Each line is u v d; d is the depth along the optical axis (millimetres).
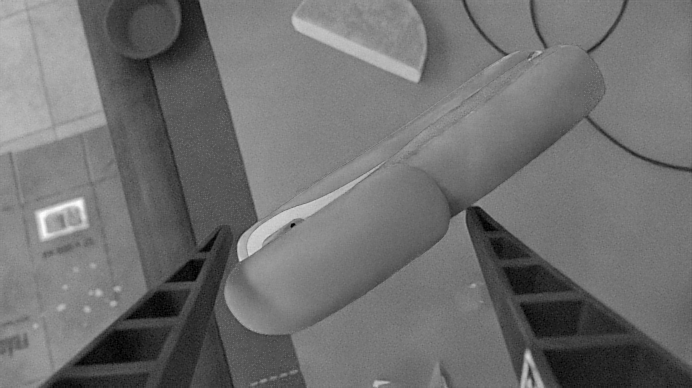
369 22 461
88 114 1292
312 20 465
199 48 505
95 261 1239
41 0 1343
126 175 495
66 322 1226
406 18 461
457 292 450
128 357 123
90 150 1275
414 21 461
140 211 490
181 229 484
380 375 451
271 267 137
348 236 132
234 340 467
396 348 453
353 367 454
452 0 486
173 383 108
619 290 443
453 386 444
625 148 454
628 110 461
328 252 132
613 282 444
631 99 463
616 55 469
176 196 488
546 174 460
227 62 500
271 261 137
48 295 1238
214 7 508
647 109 460
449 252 445
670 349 434
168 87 503
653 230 447
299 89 490
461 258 444
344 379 453
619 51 469
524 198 457
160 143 496
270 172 482
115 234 1243
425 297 451
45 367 1217
